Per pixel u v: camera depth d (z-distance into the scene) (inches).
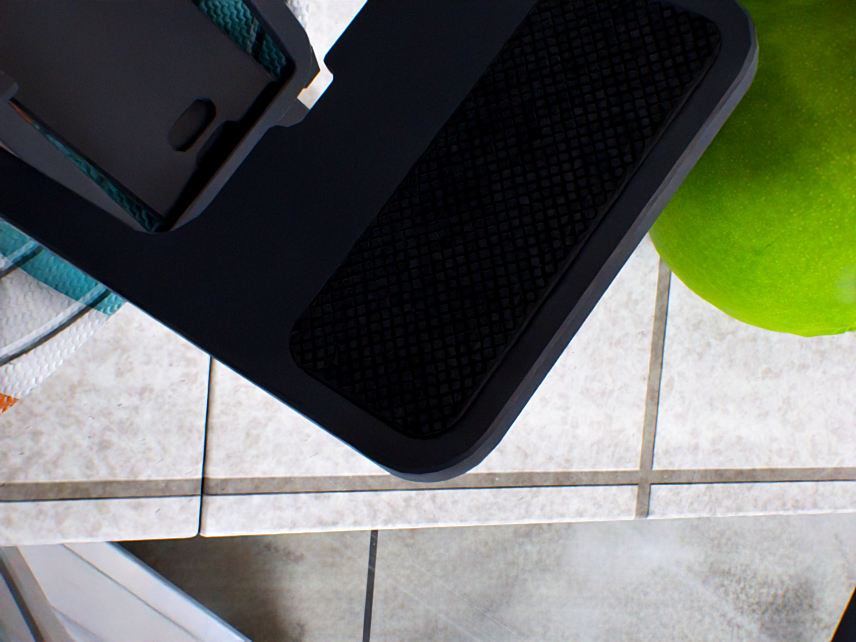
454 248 5.91
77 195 6.81
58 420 8.95
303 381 5.88
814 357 11.86
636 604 50.69
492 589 47.73
